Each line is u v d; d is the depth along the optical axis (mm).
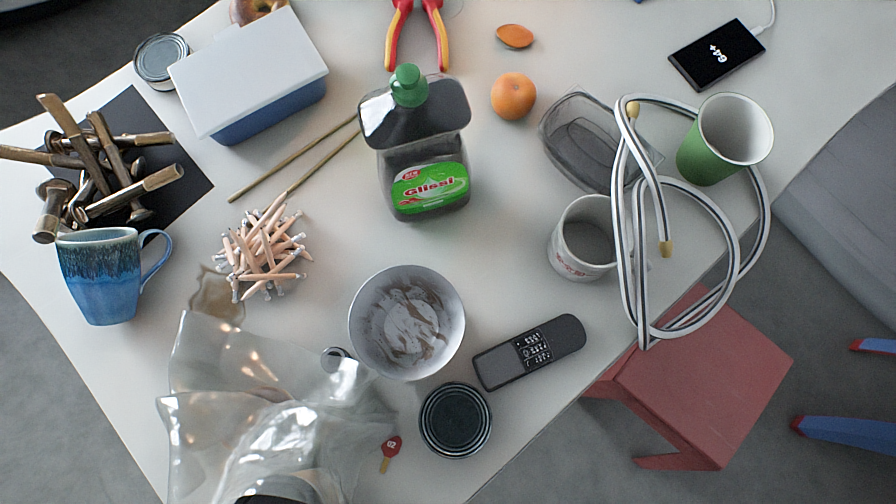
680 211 666
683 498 1251
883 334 1364
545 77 717
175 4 1636
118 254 556
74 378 1313
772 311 1379
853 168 1128
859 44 741
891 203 1116
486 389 589
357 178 675
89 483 1246
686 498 1251
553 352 601
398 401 601
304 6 747
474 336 621
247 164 679
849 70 729
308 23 739
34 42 1585
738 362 900
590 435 1292
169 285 634
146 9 1630
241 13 710
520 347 605
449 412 570
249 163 679
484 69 720
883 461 1278
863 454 1281
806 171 1248
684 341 910
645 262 546
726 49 725
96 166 616
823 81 724
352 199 667
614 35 738
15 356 1329
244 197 666
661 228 616
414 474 580
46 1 1581
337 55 724
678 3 757
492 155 685
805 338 1359
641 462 1225
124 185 624
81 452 1265
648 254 651
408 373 566
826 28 749
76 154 682
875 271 1274
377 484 576
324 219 659
